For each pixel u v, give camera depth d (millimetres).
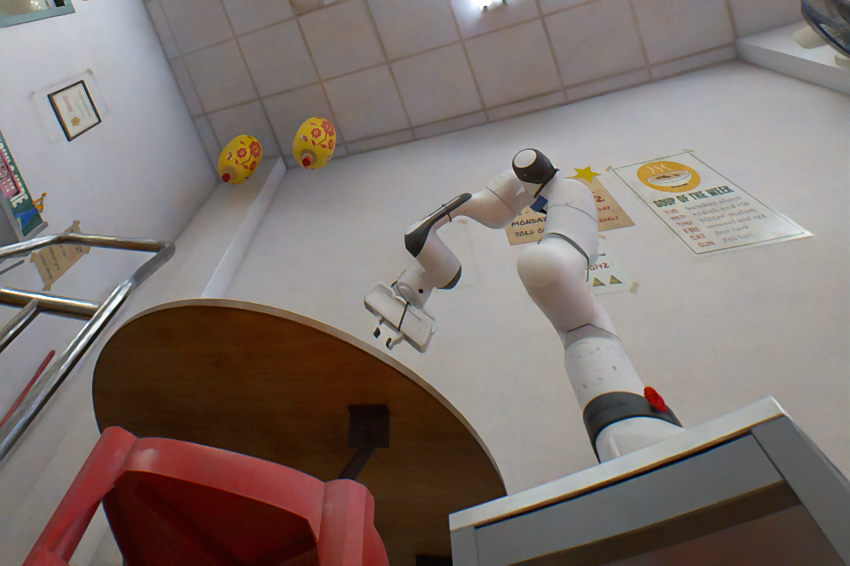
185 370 679
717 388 864
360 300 1557
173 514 296
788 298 977
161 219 2476
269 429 657
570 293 614
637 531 292
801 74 1774
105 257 2010
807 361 836
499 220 943
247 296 1800
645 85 2294
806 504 238
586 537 310
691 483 291
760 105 1734
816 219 1142
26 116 1878
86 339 551
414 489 604
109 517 308
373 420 580
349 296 1597
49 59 2110
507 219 943
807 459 254
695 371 916
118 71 2574
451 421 561
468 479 574
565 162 1917
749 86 1895
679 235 1295
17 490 1195
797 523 292
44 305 625
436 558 619
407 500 612
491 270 1470
